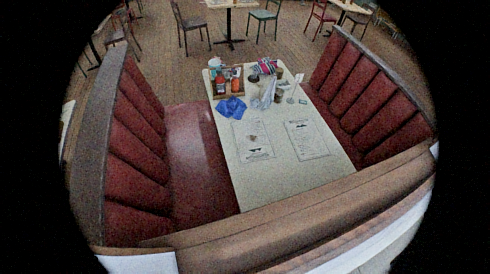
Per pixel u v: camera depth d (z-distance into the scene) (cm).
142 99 101.0
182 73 241.8
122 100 77.2
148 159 88.5
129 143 73.9
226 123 102.9
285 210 49.2
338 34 128.0
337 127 145.1
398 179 56.6
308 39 327.9
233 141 96.3
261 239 44.6
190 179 112.2
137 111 91.0
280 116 108.8
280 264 37.5
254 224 46.6
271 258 42.2
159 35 304.8
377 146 119.1
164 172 104.8
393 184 55.4
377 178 56.4
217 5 212.3
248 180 84.6
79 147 55.1
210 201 105.5
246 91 119.4
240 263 41.2
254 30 331.3
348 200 51.7
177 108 145.3
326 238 45.6
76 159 52.5
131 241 55.3
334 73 140.4
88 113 63.9
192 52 273.6
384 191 53.8
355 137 133.7
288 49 297.6
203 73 127.4
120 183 59.8
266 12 279.4
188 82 231.6
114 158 61.6
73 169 50.3
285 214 48.6
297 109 113.2
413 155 63.0
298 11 420.5
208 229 45.1
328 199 52.0
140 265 24.1
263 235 45.2
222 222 46.4
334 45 133.5
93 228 41.6
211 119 142.0
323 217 48.6
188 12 373.5
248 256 42.2
